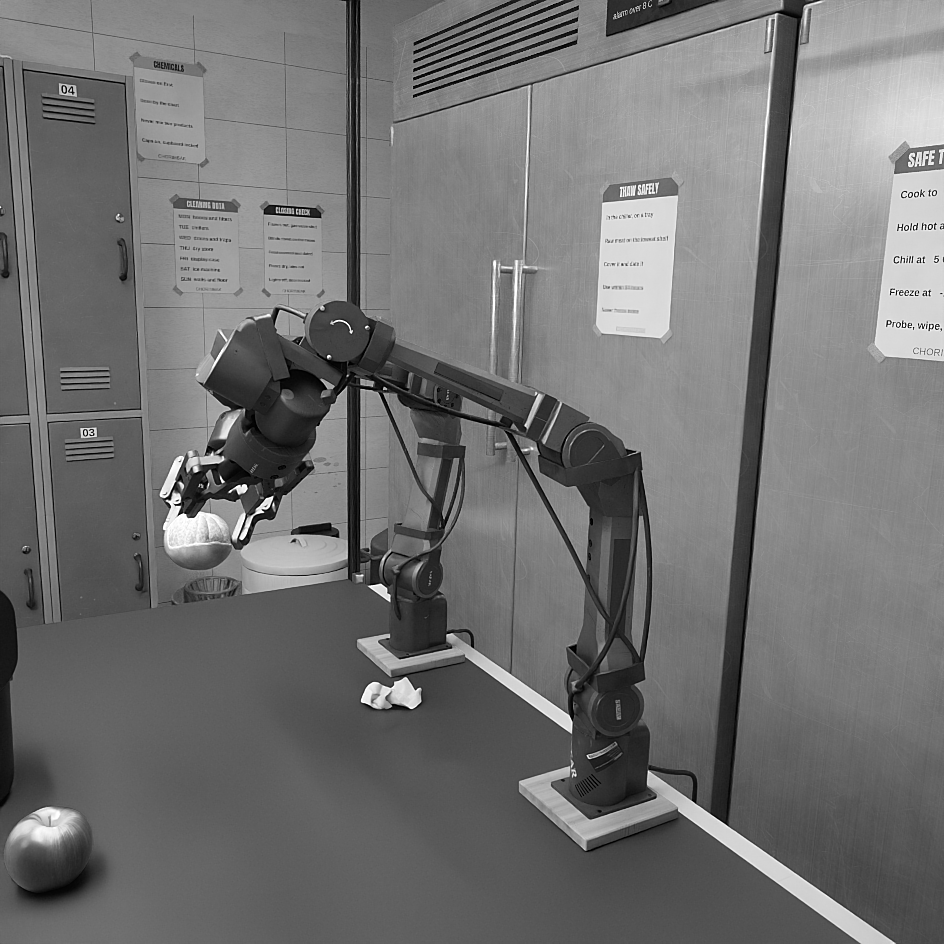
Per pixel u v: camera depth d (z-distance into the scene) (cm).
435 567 138.0
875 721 141.3
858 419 139.1
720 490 163.7
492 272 207.7
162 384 294.4
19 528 235.2
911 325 130.4
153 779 105.3
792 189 145.4
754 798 163.4
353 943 79.8
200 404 302.5
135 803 100.4
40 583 240.5
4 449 229.9
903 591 135.3
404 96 247.5
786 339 148.9
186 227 289.5
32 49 257.6
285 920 82.5
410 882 88.2
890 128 130.6
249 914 83.2
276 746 113.5
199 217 291.1
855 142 135.4
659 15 166.5
